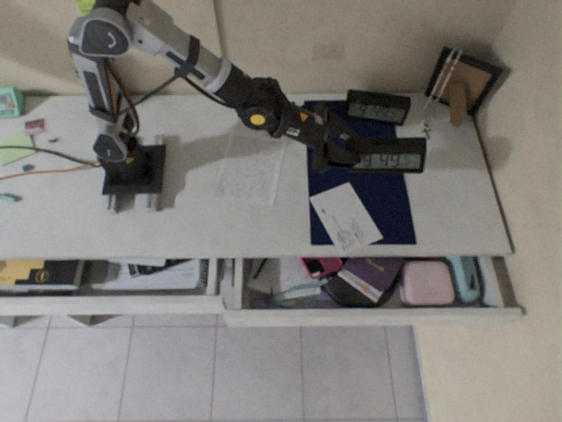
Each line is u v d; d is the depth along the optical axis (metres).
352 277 0.899
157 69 0.993
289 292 0.900
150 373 1.458
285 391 1.428
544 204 0.764
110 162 0.847
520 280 0.841
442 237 0.866
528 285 0.815
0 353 1.494
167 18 0.584
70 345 1.505
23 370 1.466
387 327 1.527
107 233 0.876
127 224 0.886
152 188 0.895
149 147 0.947
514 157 0.858
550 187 0.747
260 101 0.667
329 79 1.026
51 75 1.009
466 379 1.086
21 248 0.861
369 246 0.858
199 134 0.997
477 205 0.901
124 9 0.546
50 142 0.989
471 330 1.055
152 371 1.461
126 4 0.551
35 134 1.000
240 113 0.693
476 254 0.856
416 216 0.890
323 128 0.732
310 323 0.868
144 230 0.879
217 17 0.868
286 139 0.988
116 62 0.974
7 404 1.416
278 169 0.947
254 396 1.421
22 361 1.480
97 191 0.924
